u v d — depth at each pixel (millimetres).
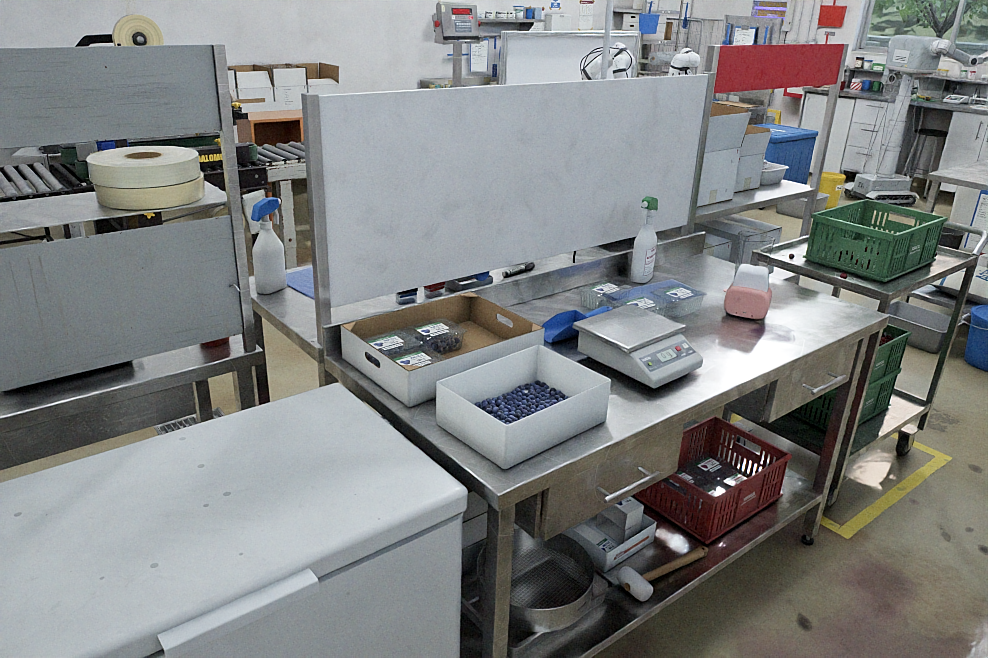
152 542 1238
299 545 1245
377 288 1951
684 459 2551
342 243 1840
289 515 1314
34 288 1523
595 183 2324
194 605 1119
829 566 2481
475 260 2127
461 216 2042
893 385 2939
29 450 1691
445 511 1385
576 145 2218
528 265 2482
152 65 1520
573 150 2218
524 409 1624
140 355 1707
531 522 1536
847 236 2842
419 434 1563
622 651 2131
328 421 1603
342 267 1864
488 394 1670
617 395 1729
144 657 1105
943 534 2650
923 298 4289
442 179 1960
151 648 1088
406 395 1639
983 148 6722
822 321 2173
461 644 1859
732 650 2147
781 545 2570
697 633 2201
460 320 2058
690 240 2645
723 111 2999
